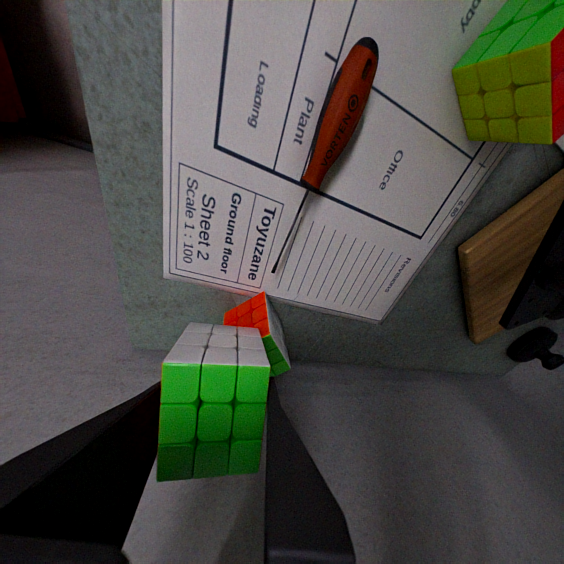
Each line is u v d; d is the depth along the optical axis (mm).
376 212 185
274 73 125
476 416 342
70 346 226
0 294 246
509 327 281
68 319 249
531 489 271
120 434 80
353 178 165
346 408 276
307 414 252
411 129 152
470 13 124
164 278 188
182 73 119
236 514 168
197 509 164
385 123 148
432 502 222
